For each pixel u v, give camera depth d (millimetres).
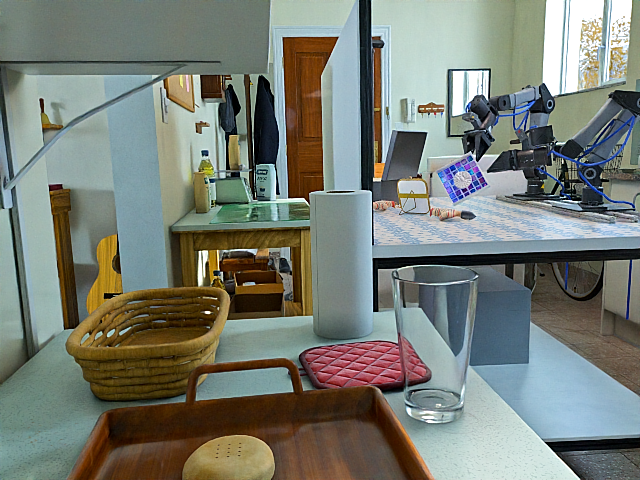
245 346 805
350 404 582
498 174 3314
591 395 1805
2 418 605
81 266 3184
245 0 456
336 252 801
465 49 5187
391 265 1440
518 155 1967
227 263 3065
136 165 1845
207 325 865
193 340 624
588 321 3287
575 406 1731
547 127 1912
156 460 501
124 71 820
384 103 5182
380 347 756
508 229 1634
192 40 609
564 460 1849
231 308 2317
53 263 919
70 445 543
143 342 810
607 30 4084
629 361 2674
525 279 3479
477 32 5173
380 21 5069
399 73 5160
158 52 675
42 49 645
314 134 5177
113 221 3162
